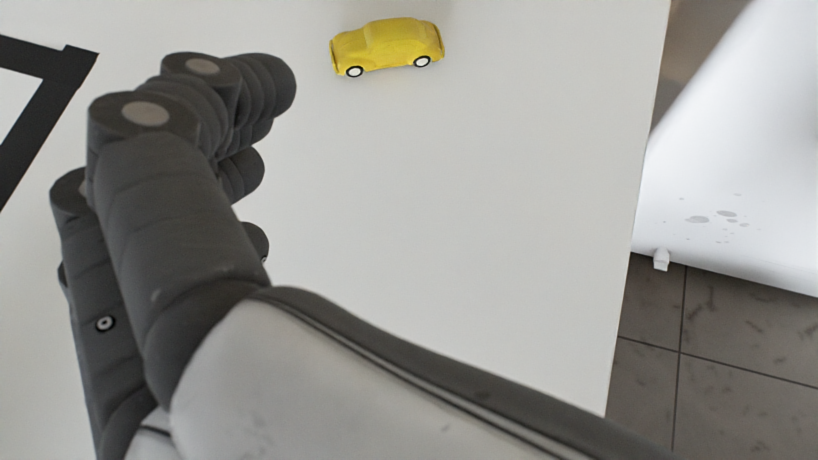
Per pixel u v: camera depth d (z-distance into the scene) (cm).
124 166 10.4
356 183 31.8
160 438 9.2
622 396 106.9
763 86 68.9
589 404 27.7
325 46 35.2
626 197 31.9
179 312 8.4
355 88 34.1
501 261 30.3
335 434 7.1
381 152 32.5
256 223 30.7
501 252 30.5
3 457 26.2
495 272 30.0
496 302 29.4
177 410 7.8
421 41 33.3
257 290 8.9
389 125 33.2
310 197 31.4
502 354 28.5
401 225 30.9
